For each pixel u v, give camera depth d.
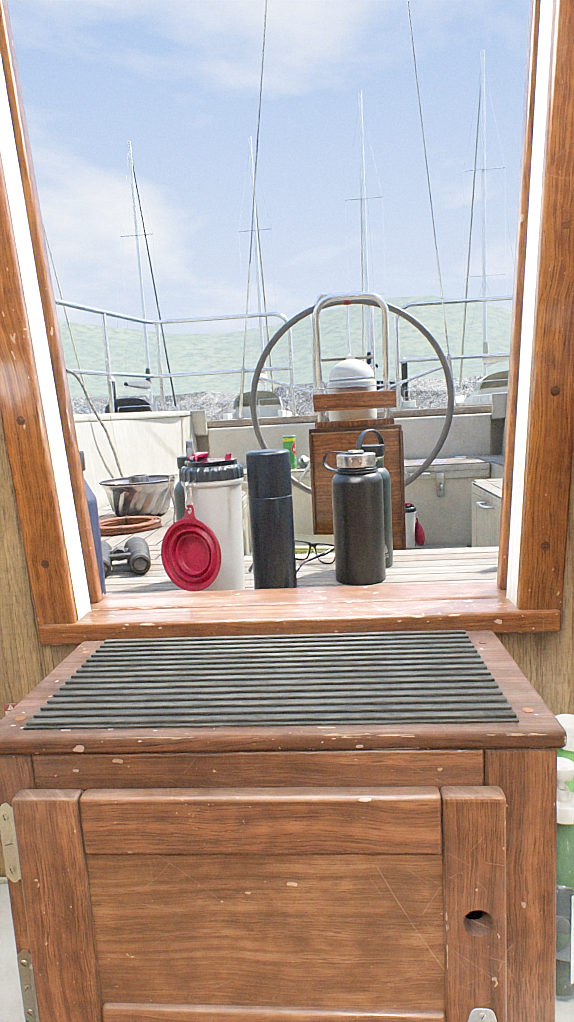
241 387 3.659
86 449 2.331
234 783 0.515
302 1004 0.526
